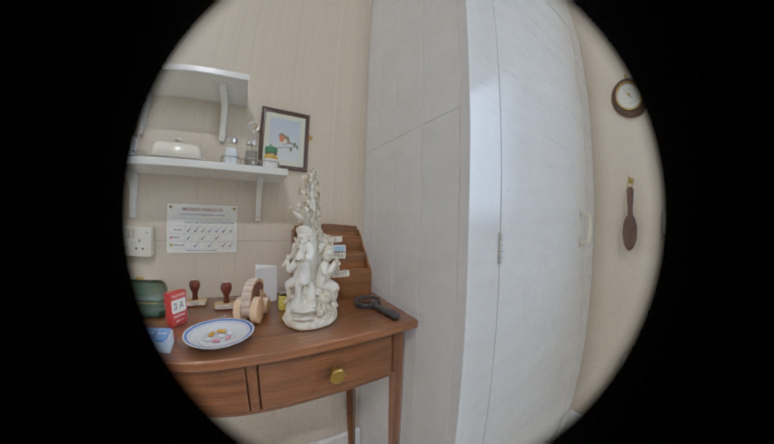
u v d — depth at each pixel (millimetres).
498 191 575
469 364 522
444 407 546
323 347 482
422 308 639
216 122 707
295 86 842
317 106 888
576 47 974
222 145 719
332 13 911
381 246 845
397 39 801
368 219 944
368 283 802
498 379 591
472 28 535
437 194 604
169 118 629
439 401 563
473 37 536
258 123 778
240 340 422
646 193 806
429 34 648
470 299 519
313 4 867
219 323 488
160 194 623
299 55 846
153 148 511
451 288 552
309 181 573
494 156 568
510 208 605
